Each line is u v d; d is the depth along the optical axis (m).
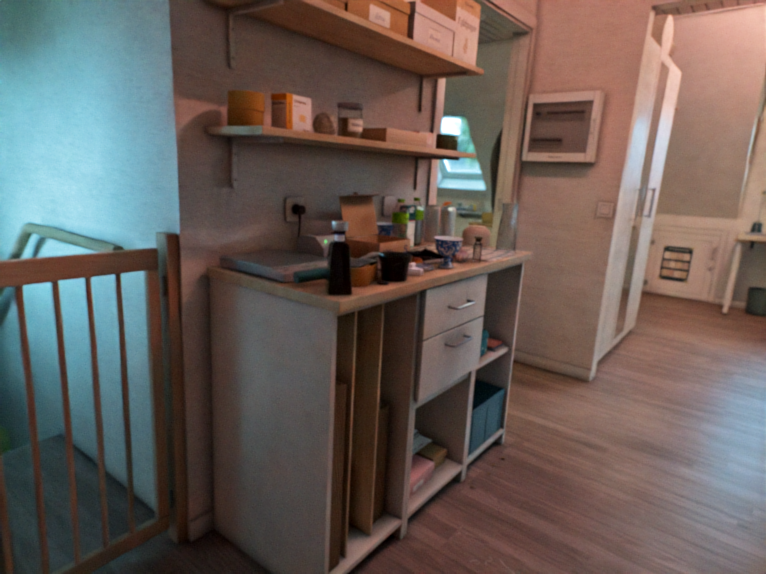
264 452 1.456
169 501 1.613
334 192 1.884
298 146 1.705
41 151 1.910
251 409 1.465
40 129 1.885
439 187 7.045
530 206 3.169
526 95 3.045
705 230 5.307
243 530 1.582
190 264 1.460
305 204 1.777
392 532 1.700
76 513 1.365
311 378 1.284
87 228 1.772
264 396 1.417
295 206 1.714
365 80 1.912
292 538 1.430
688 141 4.768
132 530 1.506
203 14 1.363
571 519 1.833
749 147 4.543
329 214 1.884
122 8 1.421
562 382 3.059
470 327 1.780
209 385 1.588
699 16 3.974
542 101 2.937
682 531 1.810
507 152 3.154
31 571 1.502
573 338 3.124
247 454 1.510
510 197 3.171
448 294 1.607
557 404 2.756
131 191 1.547
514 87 3.070
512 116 3.090
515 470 2.114
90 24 1.543
